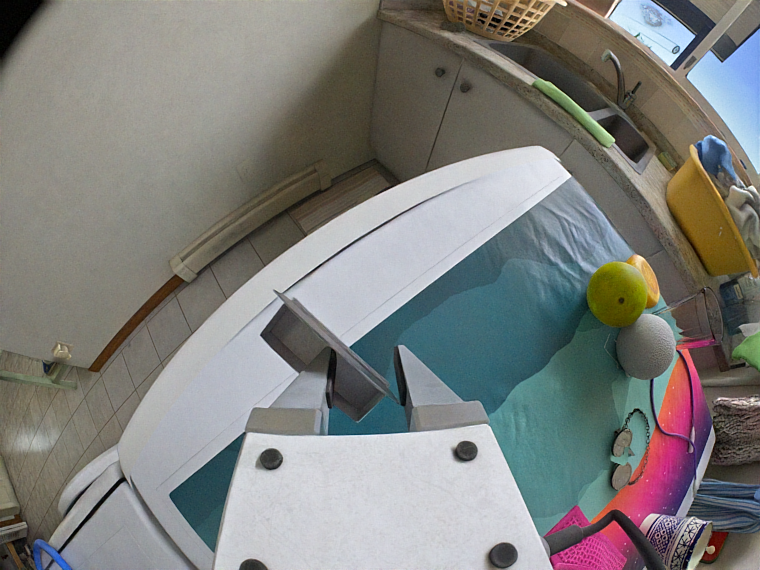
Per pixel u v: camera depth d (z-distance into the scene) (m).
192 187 0.753
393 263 0.235
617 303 0.210
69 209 0.335
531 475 0.204
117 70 0.198
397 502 0.052
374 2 0.524
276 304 0.209
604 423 0.230
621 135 0.688
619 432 0.221
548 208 0.290
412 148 1.085
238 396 0.183
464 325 0.230
